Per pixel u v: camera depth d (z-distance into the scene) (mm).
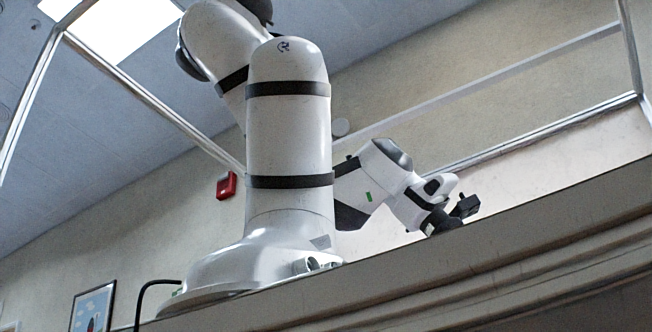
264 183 618
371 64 2753
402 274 352
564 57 2064
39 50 2616
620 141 1615
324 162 663
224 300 450
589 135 1696
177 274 2831
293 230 573
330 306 372
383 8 2545
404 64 2608
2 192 3684
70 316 3264
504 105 2135
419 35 2650
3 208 3867
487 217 339
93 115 3065
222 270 484
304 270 504
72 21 1314
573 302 308
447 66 2432
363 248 2016
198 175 3173
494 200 1798
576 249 301
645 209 280
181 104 3036
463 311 324
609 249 293
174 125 1681
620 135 1624
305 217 596
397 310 352
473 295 333
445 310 339
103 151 3347
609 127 1663
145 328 473
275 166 635
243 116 786
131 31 2567
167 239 3043
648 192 279
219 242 2755
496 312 312
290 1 2494
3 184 3600
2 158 1054
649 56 1816
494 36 2350
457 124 2234
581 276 291
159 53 2713
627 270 276
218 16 814
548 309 314
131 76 2831
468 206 951
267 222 593
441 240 349
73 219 3949
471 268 327
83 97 2935
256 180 626
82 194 3736
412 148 2316
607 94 1863
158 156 3415
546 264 308
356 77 2770
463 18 2526
